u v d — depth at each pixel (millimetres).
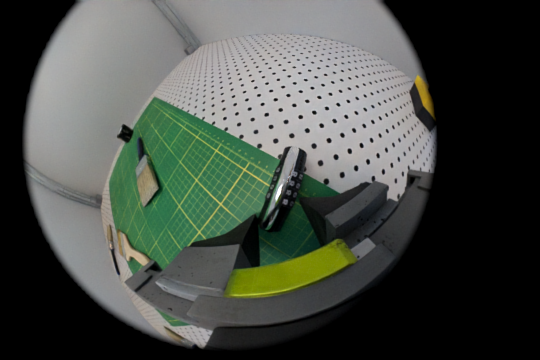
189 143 199
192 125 215
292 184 88
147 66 392
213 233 120
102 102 304
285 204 84
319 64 154
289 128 139
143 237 159
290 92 158
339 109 115
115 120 379
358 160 84
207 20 320
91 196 332
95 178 350
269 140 144
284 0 143
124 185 264
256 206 116
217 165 158
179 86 337
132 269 130
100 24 125
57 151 150
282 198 53
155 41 356
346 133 102
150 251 139
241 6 217
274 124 150
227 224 119
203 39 439
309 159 114
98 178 365
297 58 182
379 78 84
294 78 166
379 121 77
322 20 135
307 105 139
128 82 362
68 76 123
